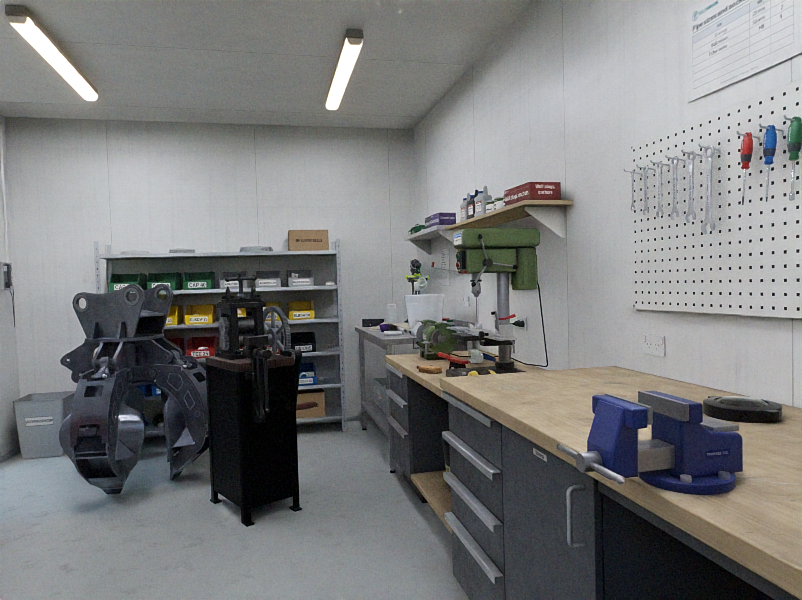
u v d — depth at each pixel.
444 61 3.755
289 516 3.168
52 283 4.751
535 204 2.593
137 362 3.900
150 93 4.196
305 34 3.290
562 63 2.690
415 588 2.383
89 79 3.885
